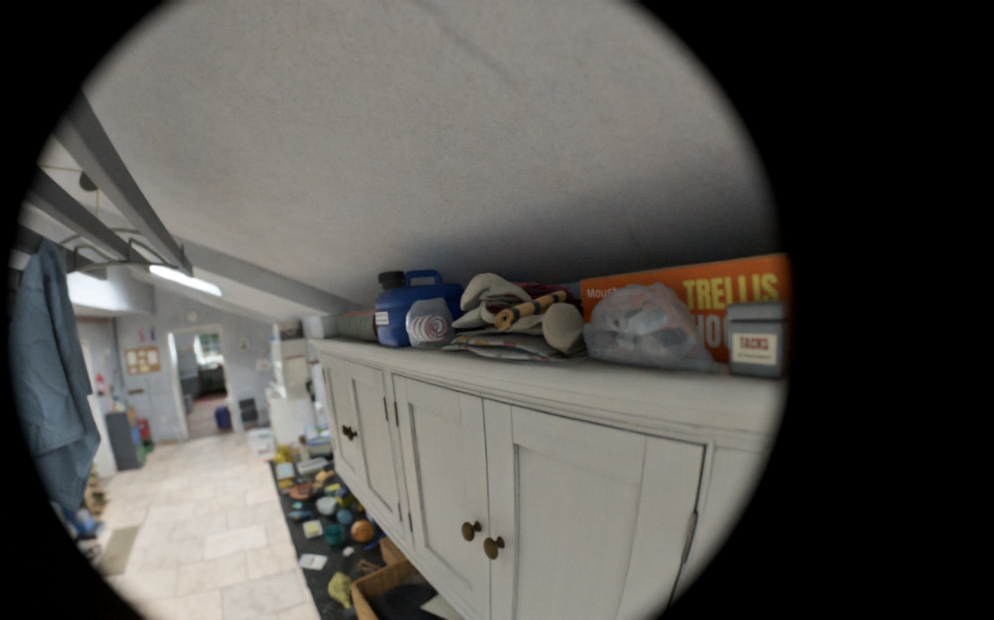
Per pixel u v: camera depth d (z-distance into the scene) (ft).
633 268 1.664
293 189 1.926
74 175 2.335
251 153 1.590
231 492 10.753
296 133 1.354
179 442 15.531
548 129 0.970
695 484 0.690
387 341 2.274
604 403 0.955
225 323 17.667
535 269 2.140
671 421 0.761
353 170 1.576
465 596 1.849
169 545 7.257
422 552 2.371
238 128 1.375
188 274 2.588
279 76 1.011
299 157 1.553
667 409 0.754
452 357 1.609
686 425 0.718
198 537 7.837
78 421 1.320
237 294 9.239
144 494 10.076
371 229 2.261
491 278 1.604
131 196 0.998
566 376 1.014
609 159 0.989
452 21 0.686
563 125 0.928
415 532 2.441
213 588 5.832
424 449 2.210
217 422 18.465
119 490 10.122
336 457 4.523
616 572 0.929
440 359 1.683
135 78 1.032
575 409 1.091
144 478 11.440
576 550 1.110
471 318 1.562
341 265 3.346
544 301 1.310
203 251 4.118
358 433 3.400
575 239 1.605
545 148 1.064
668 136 0.777
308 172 1.686
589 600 1.023
